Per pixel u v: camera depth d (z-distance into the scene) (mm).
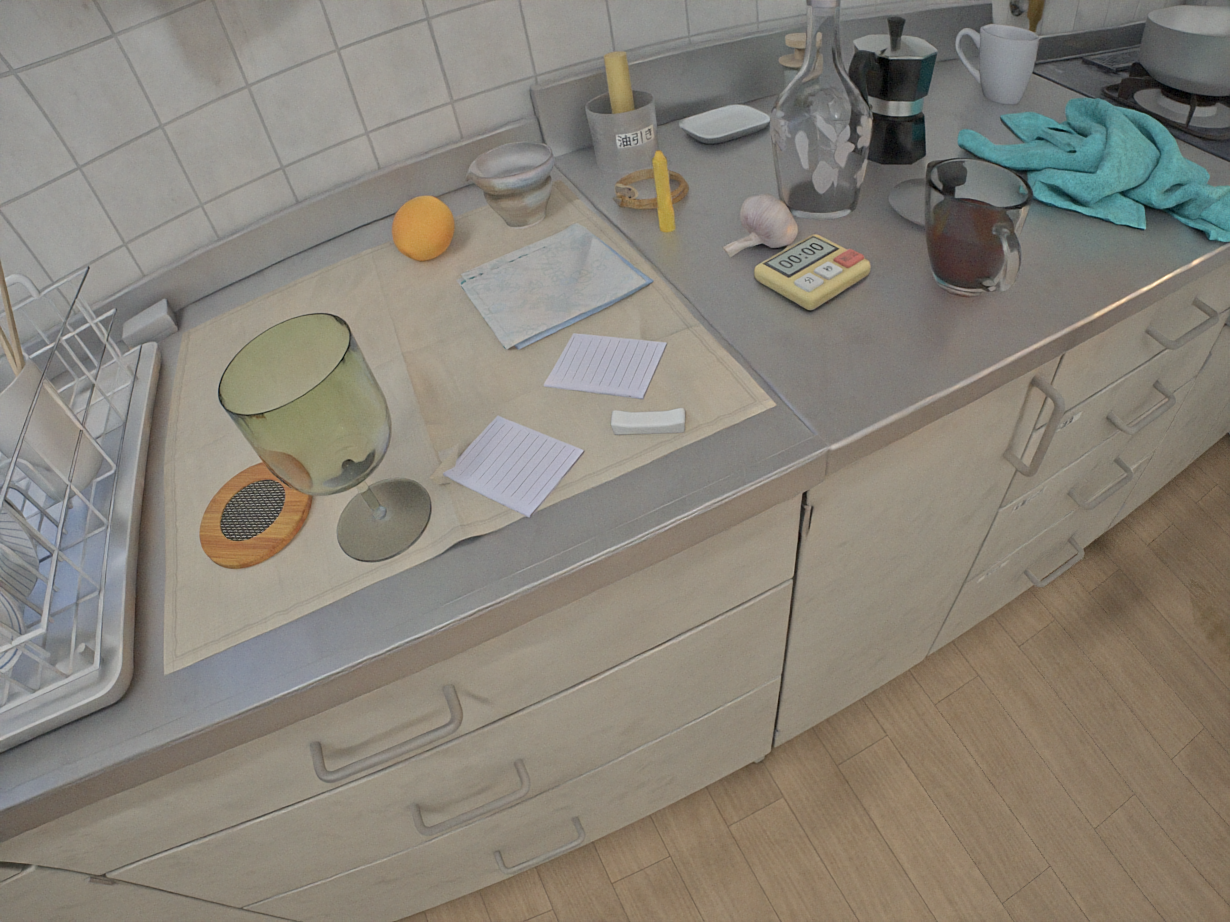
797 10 824
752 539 537
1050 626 1188
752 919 949
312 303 681
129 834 458
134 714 385
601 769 757
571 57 760
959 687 1148
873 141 709
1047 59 1038
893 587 766
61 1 485
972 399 503
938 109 817
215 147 646
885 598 779
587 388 524
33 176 561
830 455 465
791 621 699
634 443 485
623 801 887
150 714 384
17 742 366
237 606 435
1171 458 1100
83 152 573
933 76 906
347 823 595
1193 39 692
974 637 1206
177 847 509
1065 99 831
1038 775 1011
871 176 702
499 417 518
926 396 478
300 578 445
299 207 731
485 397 539
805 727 1030
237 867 577
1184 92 783
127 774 371
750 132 798
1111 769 984
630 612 532
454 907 1011
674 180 742
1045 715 1078
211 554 457
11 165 545
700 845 1042
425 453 496
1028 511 828
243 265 742
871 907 929
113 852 467
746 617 633
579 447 490
